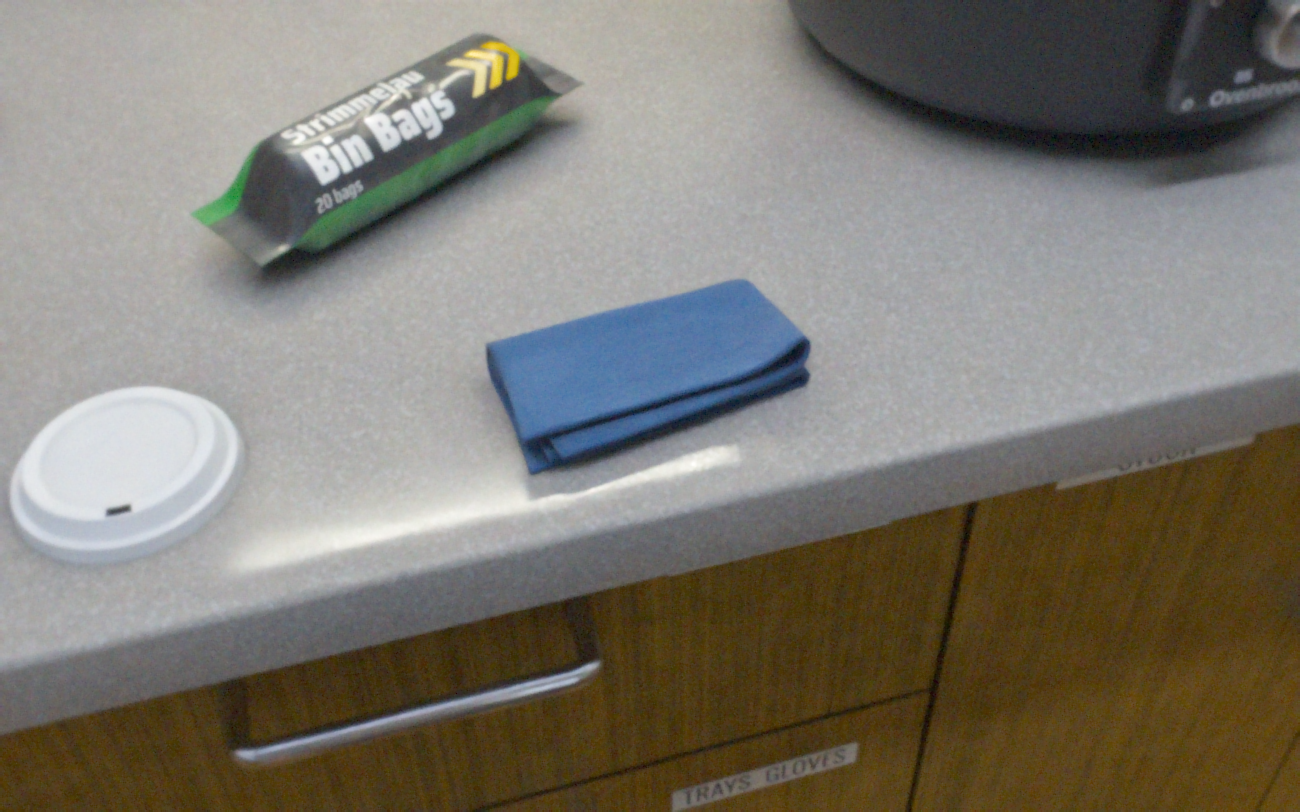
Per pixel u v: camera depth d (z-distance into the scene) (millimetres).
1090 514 614
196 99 684
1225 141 638
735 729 646
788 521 490
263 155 555
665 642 584
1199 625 710
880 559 590
